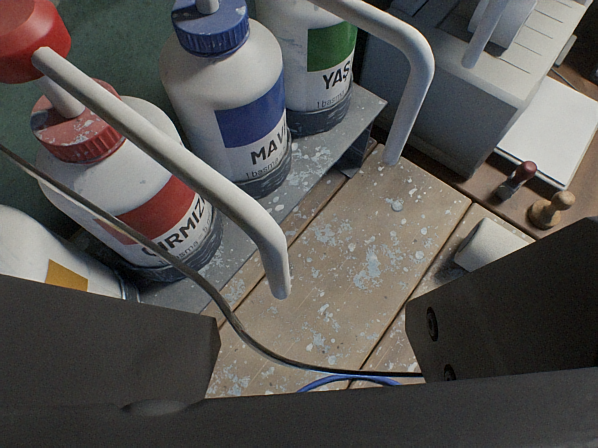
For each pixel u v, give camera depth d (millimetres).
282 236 111
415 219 459
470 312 66
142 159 189
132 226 205
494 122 505
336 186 477
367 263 435
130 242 222
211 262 298
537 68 513
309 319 408
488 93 478
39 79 147
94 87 120
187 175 108
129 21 292
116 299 64
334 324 406
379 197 471
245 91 217
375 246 444
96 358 57
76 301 53
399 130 171
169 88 221
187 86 215
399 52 518
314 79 292
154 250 118
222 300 115
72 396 50
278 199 322
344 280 426
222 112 222
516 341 51
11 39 122
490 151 555
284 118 276
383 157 195
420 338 104
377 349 396
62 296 50
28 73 132
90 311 56
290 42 263
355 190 475
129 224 202
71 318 52
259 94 223
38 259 175
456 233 452
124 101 203
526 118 645
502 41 499
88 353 55
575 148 620
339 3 140
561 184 595
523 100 463
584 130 636
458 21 550
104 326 60
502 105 478
